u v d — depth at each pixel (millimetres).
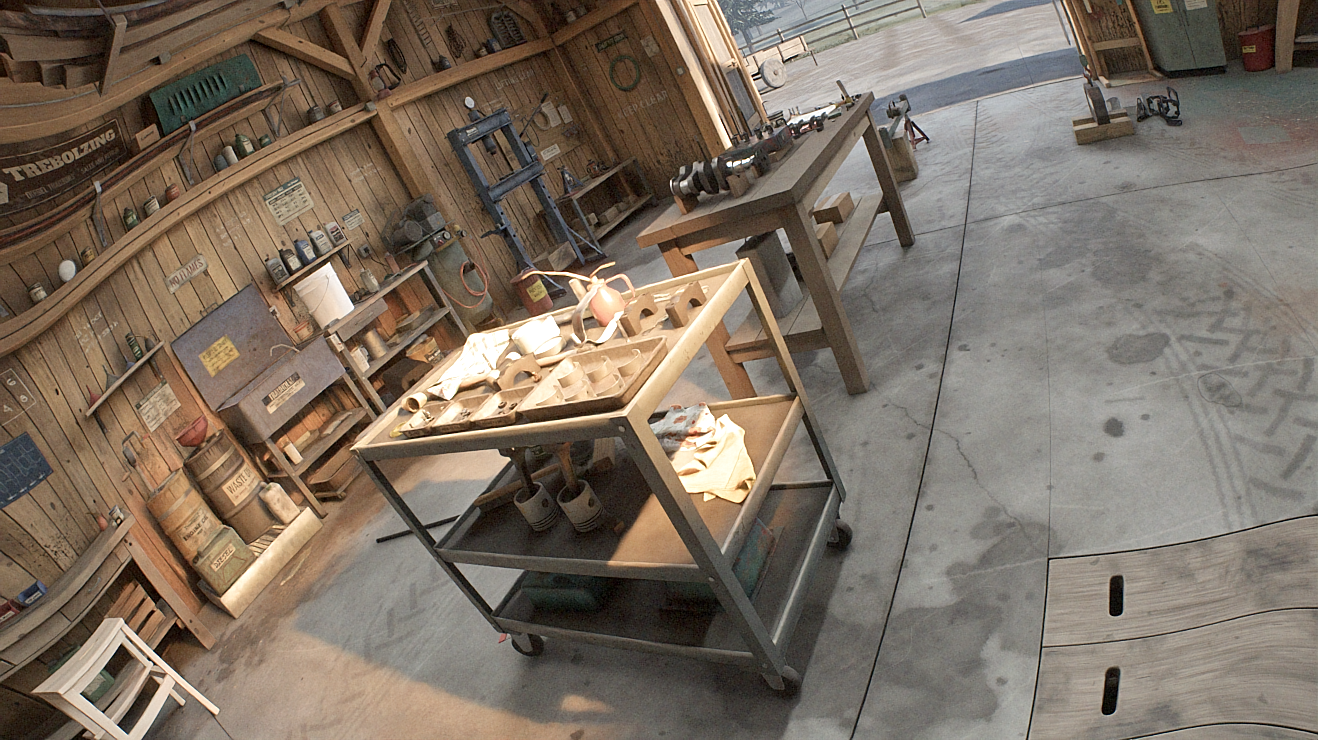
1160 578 1129
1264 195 1989
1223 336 1576
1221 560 1042
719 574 1144
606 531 1421
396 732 1768
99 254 2892
